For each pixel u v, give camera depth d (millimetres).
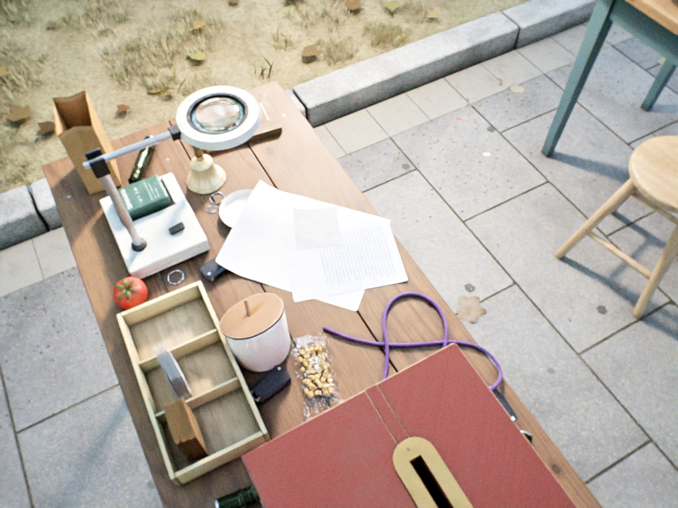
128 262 1051
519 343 1828
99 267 1089
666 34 1616
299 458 591
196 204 1171
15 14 2516
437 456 588
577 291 1931
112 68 2368
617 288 1935
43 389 1773
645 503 1556
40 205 2037
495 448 592
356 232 1122
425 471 856
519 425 904
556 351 1811
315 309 1028
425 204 2155
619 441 1650
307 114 2339
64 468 1639
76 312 1924
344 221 1138
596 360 1791
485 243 2049
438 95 2493
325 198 1173
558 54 2635
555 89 2503
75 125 1172
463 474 579
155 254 1059
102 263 1094
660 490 1574
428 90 2513
